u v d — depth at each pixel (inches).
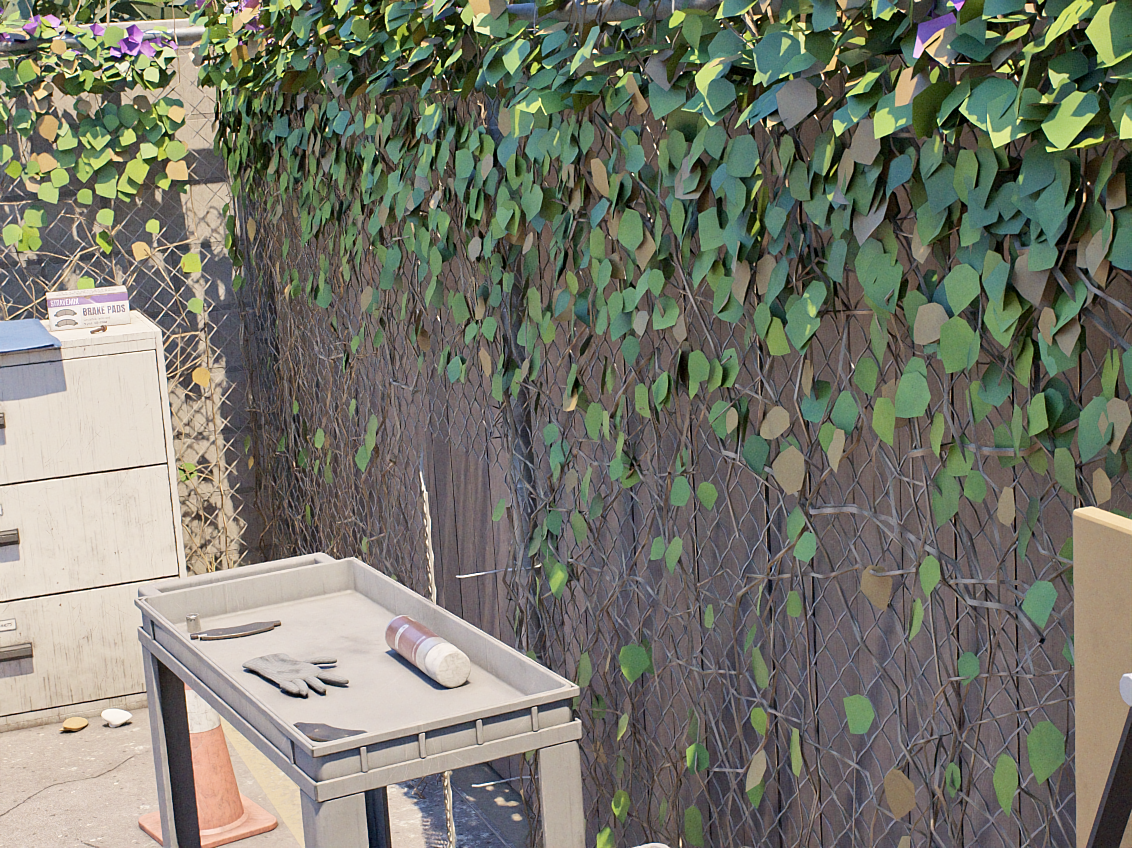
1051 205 81.12
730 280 110.45
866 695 106.87
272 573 150.80
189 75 244.16
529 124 137.49
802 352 102.67
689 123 115.01
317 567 152.30
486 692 129.17
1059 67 80.59
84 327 221.37
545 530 146.79
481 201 147.77
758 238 108.49
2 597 215.55
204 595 148.47
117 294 221.67
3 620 215.95
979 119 81.27
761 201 107.99
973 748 94.45
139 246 236.42
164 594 147.09
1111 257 78.03
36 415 213.51
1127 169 77.64
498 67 141.71
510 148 143.15
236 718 126.73
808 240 104.08
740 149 107.60
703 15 106.88
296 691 130.11
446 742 118.08
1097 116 79.10
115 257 244.60
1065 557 85.80
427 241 162.66
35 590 216.66
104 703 221.56
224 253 249.41
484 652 132.64
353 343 188.89
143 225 245.19
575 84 123.94
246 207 241.59
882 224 95.09
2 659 216.61
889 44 92.08
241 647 141.73
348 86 169.49
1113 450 79.00
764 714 117.08
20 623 216.70
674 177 116.52
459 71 164.19
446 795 169.74
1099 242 78.74
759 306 107.50
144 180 244.32
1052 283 83.43
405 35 154.67
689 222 116.60
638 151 119.90
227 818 186.34
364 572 151.10
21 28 235.86
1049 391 84.32
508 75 141.53
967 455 91.83
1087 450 80.54
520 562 152.95
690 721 126.59
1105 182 76.95
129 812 193.48
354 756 115.45
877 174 93.69
